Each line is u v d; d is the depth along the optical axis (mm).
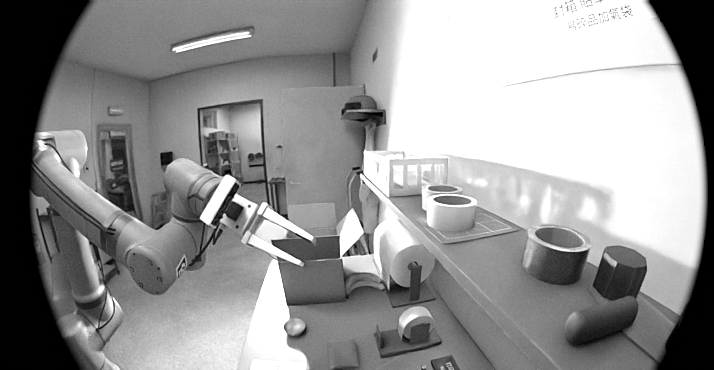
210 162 6363
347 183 2689
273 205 3771
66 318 266
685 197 134
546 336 161
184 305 1808
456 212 419
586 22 251
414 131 1266
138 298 1702
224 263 2732
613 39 209
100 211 268
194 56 2759
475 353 591
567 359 127
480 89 650
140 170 3164
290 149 2588
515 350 518
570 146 378
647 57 156
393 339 670
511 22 451
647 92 181
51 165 207
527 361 461
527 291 235
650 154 199
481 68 624
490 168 669
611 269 174
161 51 2192
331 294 883
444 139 945
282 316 797
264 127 3850
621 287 158
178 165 434
